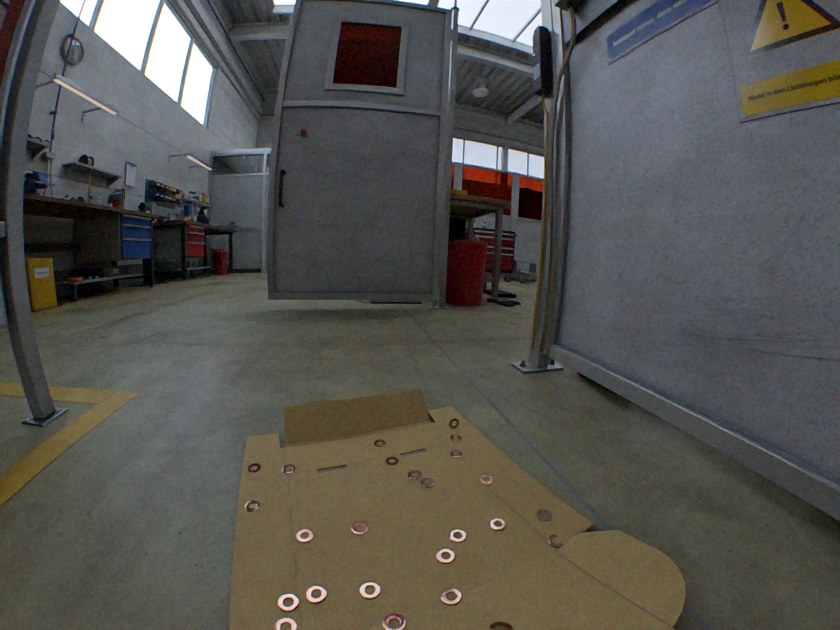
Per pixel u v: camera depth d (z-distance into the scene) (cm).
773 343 28.3
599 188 61.7
